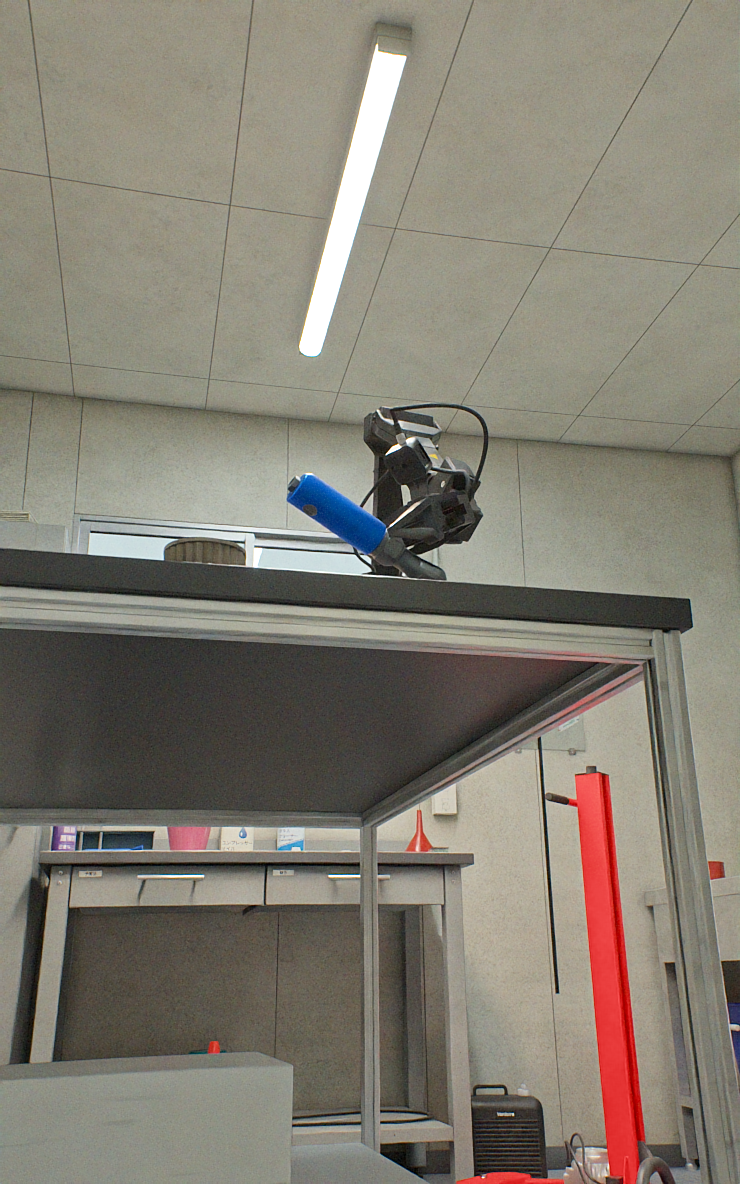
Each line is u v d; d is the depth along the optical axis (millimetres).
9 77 2609
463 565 4057
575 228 3111
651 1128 3549
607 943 2635
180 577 1050
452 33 2493
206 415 4032
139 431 3954
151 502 3875
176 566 1052
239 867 2973
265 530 3937
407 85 2624
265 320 3505
